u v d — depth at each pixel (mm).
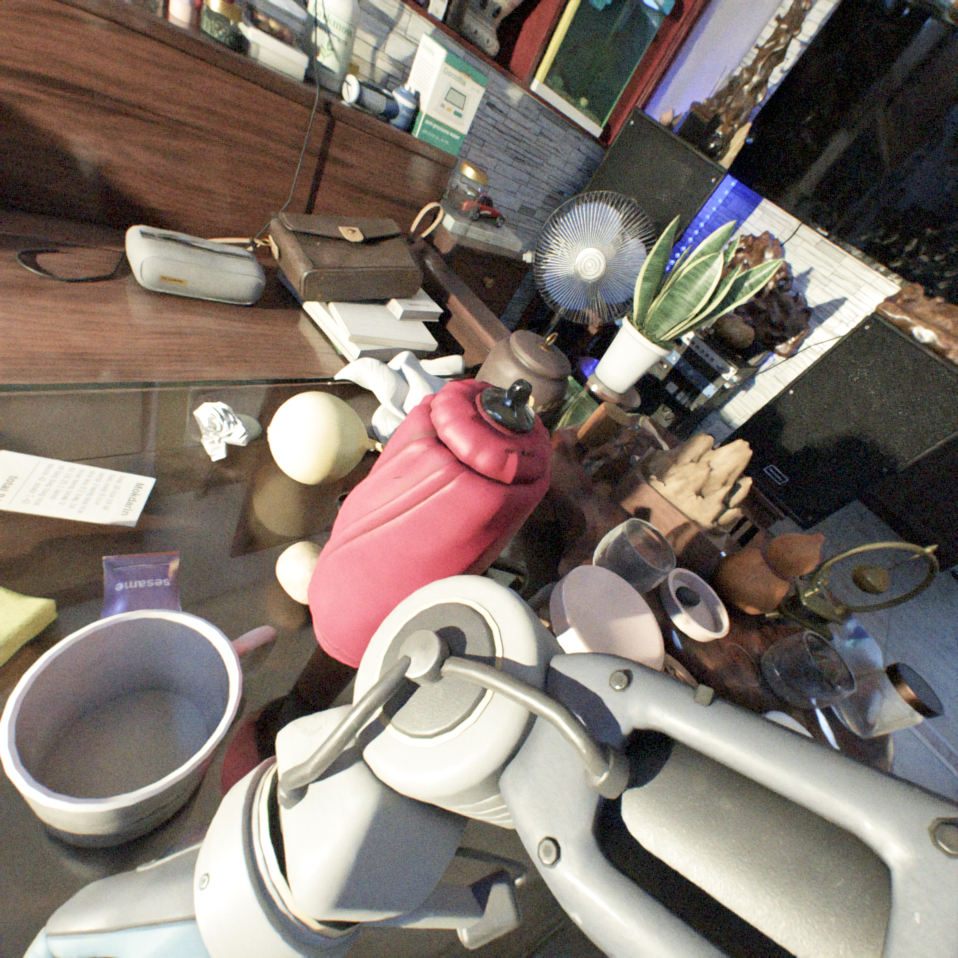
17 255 690
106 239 817
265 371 791
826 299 1728
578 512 554
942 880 82
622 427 611
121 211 837
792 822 103
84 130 735
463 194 1299
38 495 333
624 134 1560
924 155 1446
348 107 918
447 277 1163
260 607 370
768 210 1800
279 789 143
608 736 118
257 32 780
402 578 188
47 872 235
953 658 2467
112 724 268
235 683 227
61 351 624
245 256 853
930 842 85
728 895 98
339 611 220
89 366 629
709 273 1112
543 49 1290
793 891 94
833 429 1431
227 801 159
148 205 853
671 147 1494
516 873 334
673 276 1165
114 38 681
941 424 1277
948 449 3322
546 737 125
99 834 213
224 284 819
